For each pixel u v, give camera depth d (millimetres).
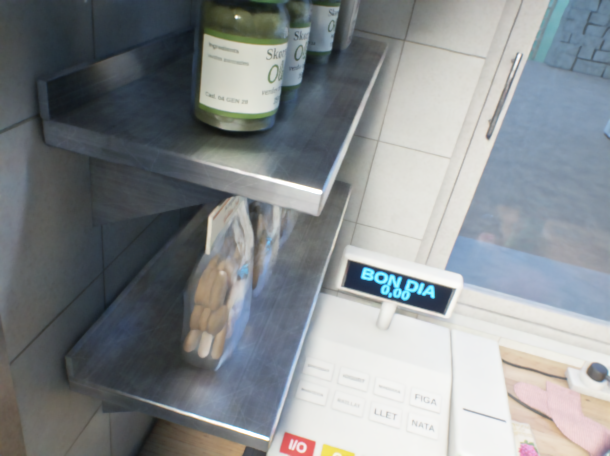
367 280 834
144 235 629
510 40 933
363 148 1047
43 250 429
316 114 490
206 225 802
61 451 560
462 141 1036
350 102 543
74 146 380
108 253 547
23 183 382
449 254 1174
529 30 918
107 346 561
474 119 1009
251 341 605
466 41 908
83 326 535
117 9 444
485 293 1207
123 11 454
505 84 935
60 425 542
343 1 724
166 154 366
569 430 1000
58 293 470
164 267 693
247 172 360
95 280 534
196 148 377
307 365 807
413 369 824
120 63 449
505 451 715
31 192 394
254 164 371
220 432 508
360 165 1066
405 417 768
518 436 930
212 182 369
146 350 566
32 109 371
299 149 409
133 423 773
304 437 733
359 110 529
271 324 636
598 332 1187
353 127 493
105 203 474
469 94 950
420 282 813
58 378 511
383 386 796
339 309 917
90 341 533
